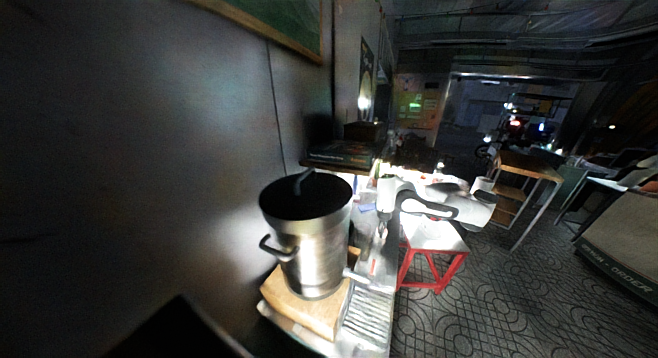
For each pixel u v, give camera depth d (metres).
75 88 0.127
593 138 2.585
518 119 3.344
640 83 2.094
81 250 0.148
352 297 0.535
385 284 0.578
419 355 0.862
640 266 0.949
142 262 0.212
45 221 0.124
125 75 0.161
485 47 2.899
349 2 0.705
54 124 0.121
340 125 0.913
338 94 0.802
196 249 0.293
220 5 0.227
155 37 0.177
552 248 1.509
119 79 0.157
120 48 0.149
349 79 0.907
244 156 0.364
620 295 1.008
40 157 0.117
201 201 0.290
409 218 1.219
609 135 2.359
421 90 4.019
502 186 2.006
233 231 0.371
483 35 1.963
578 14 1.558
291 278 0.377
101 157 0.157
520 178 2.630
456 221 2.038
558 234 1.695
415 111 4.242
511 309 1.033
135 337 0.080
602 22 1.677
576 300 1.002
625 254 1.013
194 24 0.214
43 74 0.112
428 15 2.128
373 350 0.400
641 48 2.125
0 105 0.103
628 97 2.193
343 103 0.892
